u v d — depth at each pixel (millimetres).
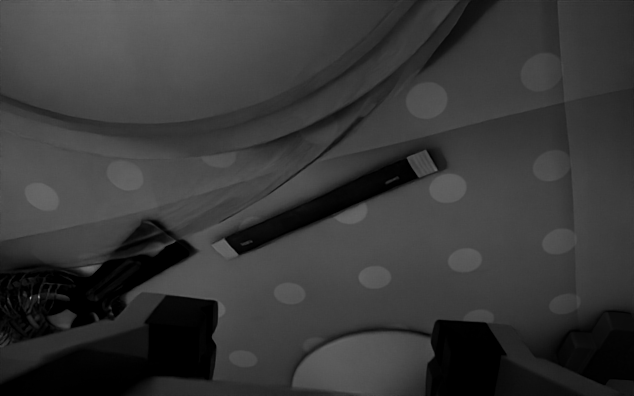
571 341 303
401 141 240
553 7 203
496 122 233
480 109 229
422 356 312
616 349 296
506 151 241
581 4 202
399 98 228
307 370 327
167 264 284
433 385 109
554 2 202
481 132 236
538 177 248
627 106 226
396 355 310
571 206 257
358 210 263
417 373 314
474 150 241
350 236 272
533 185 251
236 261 285
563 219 262
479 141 238
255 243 269
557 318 302
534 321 304
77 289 300
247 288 297
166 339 96
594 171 245
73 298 304
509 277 285
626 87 221
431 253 277
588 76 219
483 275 285
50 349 80
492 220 263
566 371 91
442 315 304
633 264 277
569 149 239
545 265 279
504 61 217
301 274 289
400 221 266
